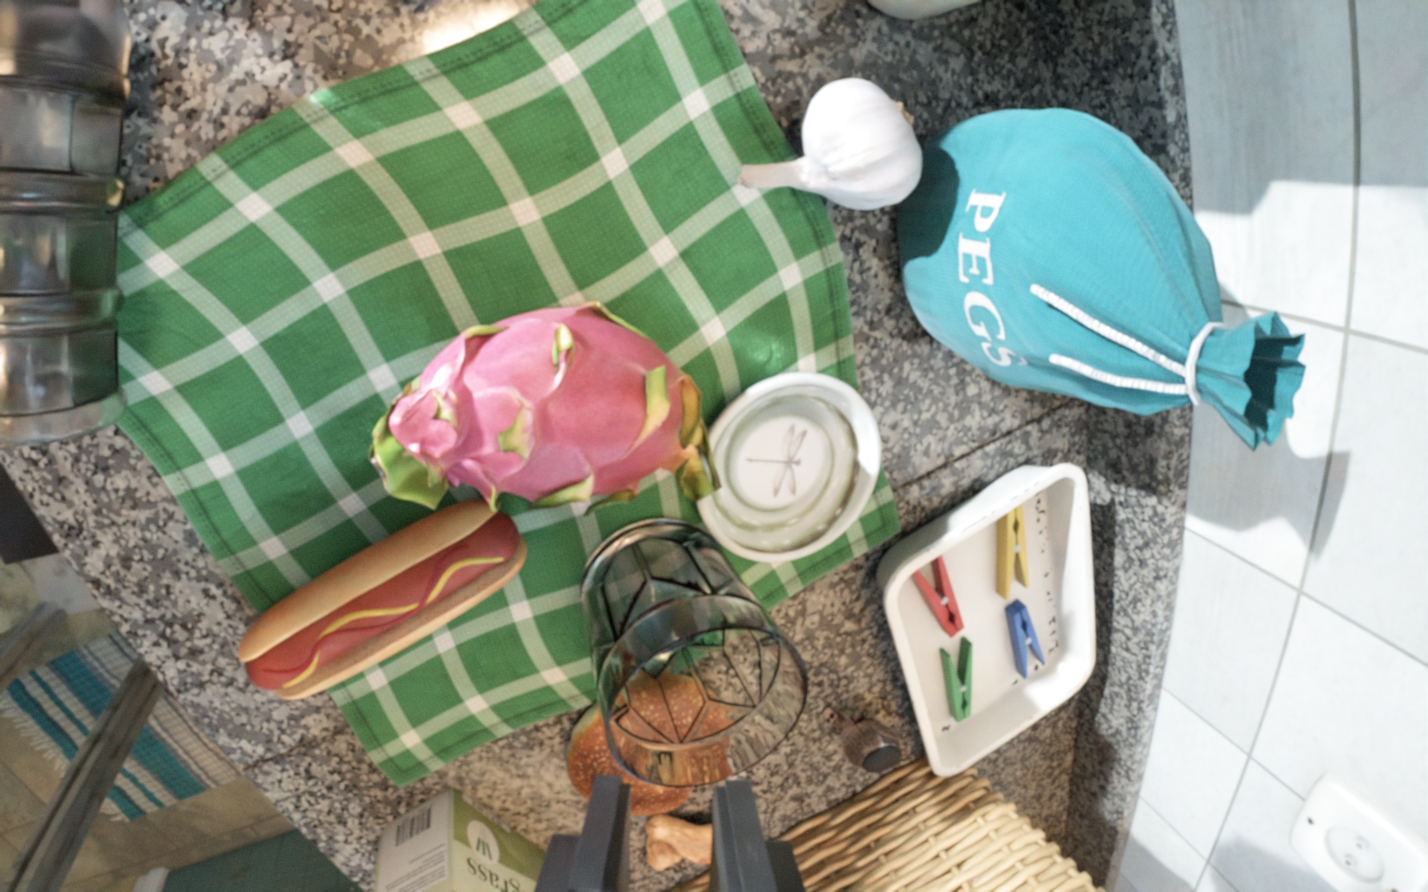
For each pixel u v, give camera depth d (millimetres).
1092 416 380
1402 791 234
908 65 278
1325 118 191
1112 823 505
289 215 229
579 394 215
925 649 410
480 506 271
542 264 265
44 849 458
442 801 338
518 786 360
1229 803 372
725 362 303
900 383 337
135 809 1230
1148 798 469
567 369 211
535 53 234
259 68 207
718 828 109
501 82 235
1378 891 246
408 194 239
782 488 327
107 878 1275
